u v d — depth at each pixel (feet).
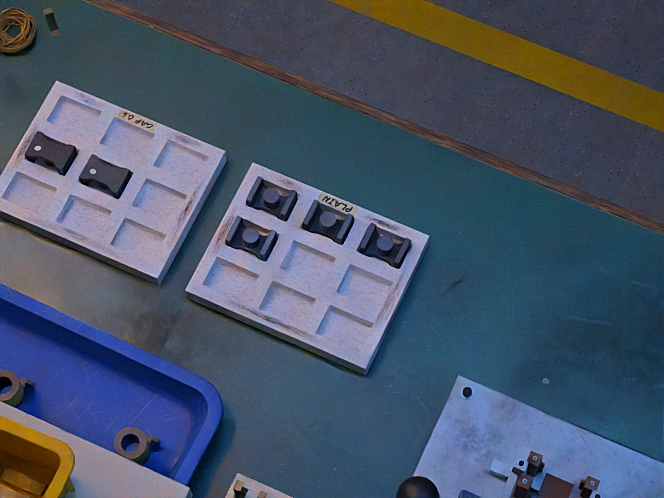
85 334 5.304
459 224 5.520
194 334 5.400
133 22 5.833
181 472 5.129
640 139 8.346
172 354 5.376
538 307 5.405
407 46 8.574
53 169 5.602
